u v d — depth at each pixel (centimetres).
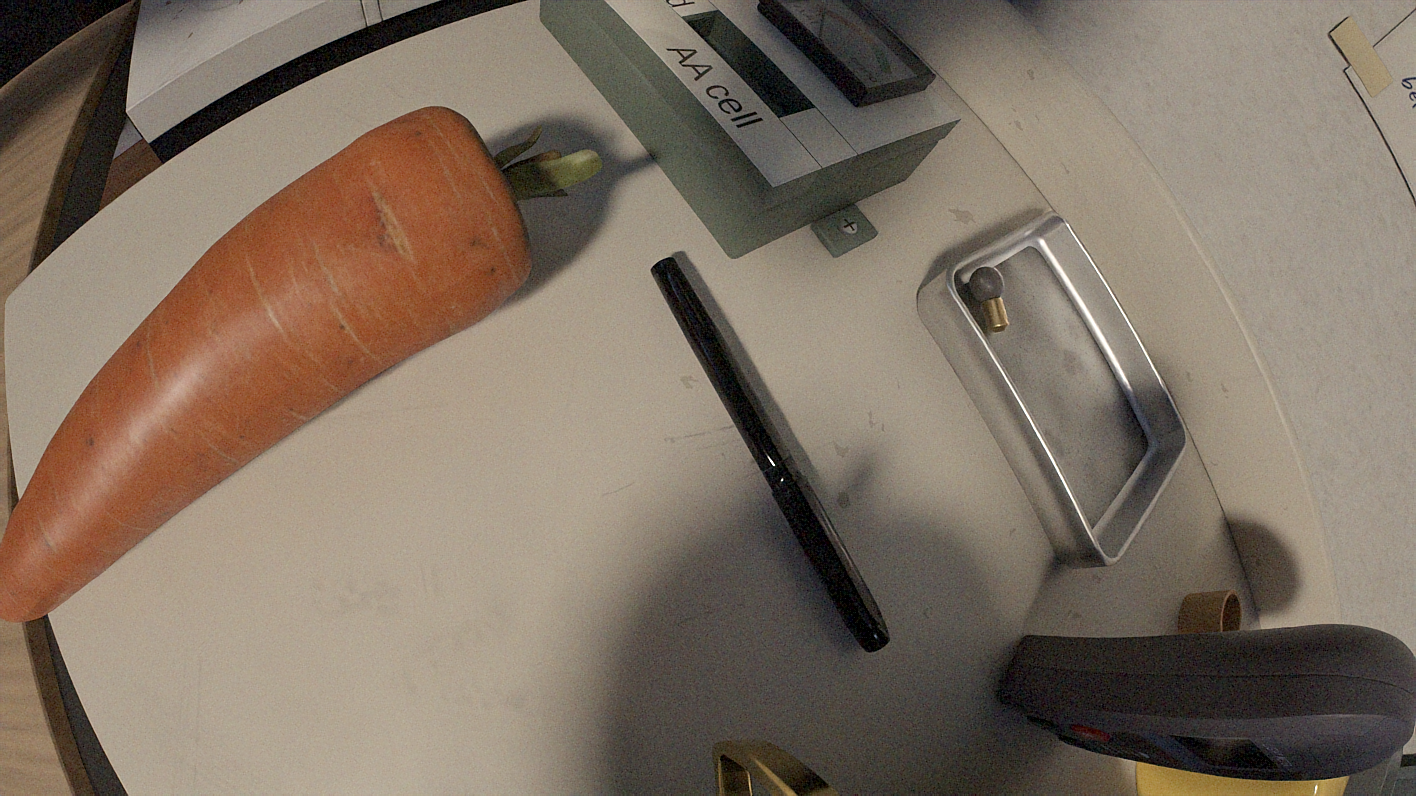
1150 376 20.3
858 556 16.6
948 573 17.1
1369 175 10.3
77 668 8.6
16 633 8.6
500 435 15.1
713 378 16.4
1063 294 22.3
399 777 11.4
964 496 18.2
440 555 13.7
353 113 17.0
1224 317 18.8
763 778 8.3
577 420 15.8
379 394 14.6
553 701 13.3
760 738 14.2
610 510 15.3
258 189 15.2
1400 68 6.2
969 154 24.2
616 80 18.0
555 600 14.2
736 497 16.3
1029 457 17.7
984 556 17.7
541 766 12.6
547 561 14.4
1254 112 14.3
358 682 12.0
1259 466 19.4
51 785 6.8
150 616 10.4
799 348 18.3
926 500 17.8
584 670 13.7
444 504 14.2
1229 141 16.2
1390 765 9.3
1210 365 20.5
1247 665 7.5
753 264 18.9
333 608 12.5
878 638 14.8
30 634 9.2
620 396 16.3
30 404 10.2
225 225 14.5
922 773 14.8
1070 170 22.7
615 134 19.3
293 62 20.7
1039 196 24.9
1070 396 20.5
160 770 8.8
